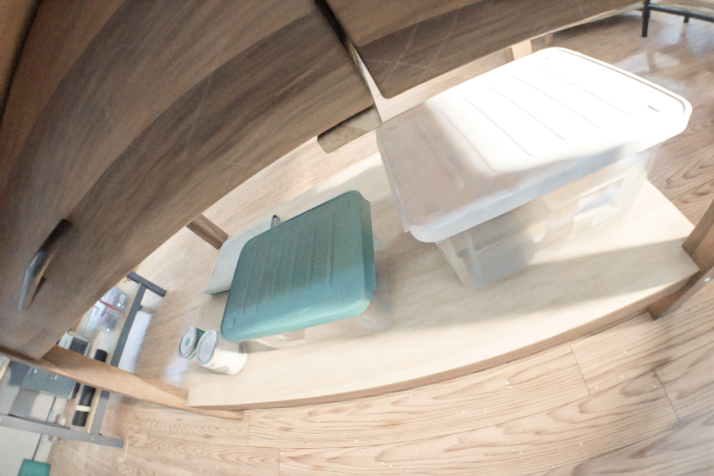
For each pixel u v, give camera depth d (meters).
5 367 0.762
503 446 0.494
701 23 0.755
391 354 0.516
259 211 1.765
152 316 1.840
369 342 0.556
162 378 1.298
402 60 0.088
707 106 0.583
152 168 0.108
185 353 0.681
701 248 0.277
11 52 0.053
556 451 0.431
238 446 0.815
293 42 0.078
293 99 0.095
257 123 0.101
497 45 0.083
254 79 0.087
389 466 0.582
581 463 0.391
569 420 0.453
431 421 0.608
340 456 0.653
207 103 0.090
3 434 1.463
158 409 1.161
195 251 2.025
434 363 0.465
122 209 0.123
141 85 0.079
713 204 0.235
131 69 0.073
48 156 0.089
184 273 1.910
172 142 0.100
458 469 0.508
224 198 2.358
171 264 2.211
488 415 0.552
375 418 0.679
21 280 0.161
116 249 0.146
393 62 0.089
